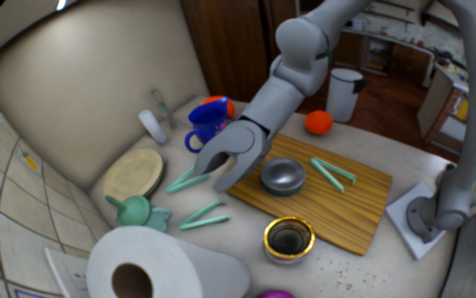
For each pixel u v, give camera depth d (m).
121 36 0.345
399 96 2.104
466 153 0.121
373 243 0.259
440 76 1.056
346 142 0.442
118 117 0.474
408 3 1.322
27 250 0.055
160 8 0.380
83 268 0.112
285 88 0.236
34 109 0.221
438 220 0.169
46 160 0.293
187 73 0.635
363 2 0.104
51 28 0.146
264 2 1.058
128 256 0.097
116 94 0.435
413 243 0.222
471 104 0.090
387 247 0.245
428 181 0.314
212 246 0.305
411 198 0.287
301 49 0.187
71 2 0.127
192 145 0.508
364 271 0.225
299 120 0.526
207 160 0.271
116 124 0.477
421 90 2.241
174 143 0.526
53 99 0.264
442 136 1.329
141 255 0.099
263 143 0.253
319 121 0.421
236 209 0.356
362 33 2.175
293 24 0.164
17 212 0.077
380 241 0.257
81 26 0.221
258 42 1.426
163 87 0.575
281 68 0.240
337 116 1.741
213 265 0.130
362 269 0.229
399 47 1.972
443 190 0.185
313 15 0.152
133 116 0.521
